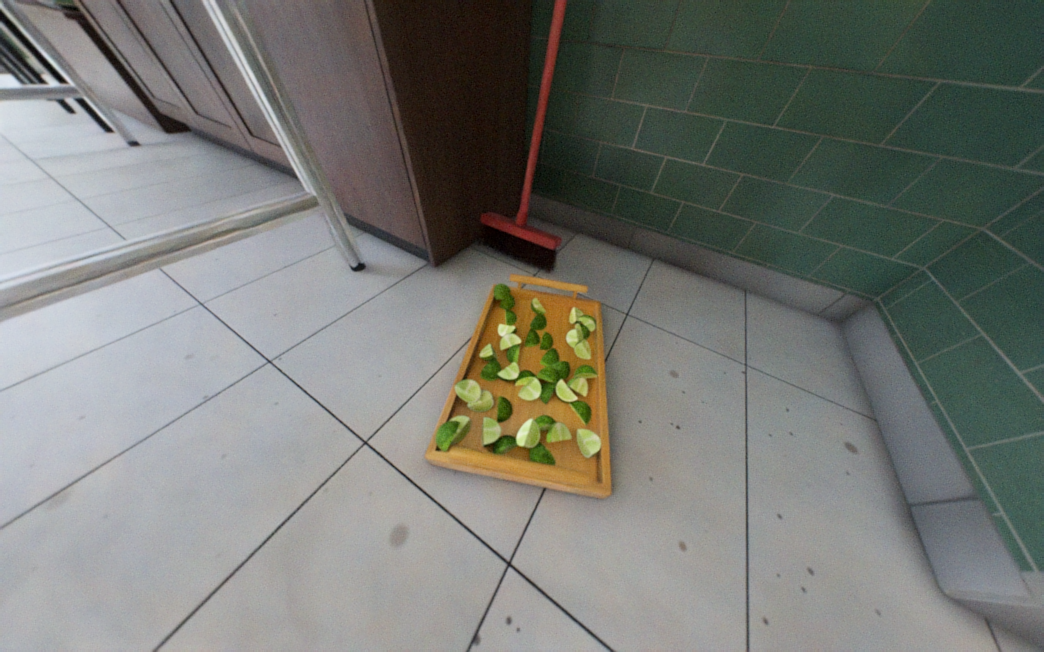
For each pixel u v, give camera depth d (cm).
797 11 49.2
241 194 100.3
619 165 80.0
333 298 66.6
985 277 49.3
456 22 52.4
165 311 59.7
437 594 33.0
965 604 35.7
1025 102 43.6
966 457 40.8
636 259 90.9
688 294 79.5
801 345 68.4
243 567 33.2
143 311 59.2
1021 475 35.4
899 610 35.3
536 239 74.9
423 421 47.4
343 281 71.3
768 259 75.3
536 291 69.0
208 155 123.9
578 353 58.3
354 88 52.3
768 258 75.1
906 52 46.2
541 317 62.9
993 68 43.3
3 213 80.1
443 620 31.5
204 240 47.0
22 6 126.2
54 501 36.1
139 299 61.5
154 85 117.4
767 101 57.6
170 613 30.3
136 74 119.2
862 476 46.9
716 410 53.6
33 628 28.8
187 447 41.7
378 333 60.2
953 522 38.7
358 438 44.7
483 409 48.2
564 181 91.9
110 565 32.5
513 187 95.6
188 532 35.0
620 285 79.9
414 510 38.5
